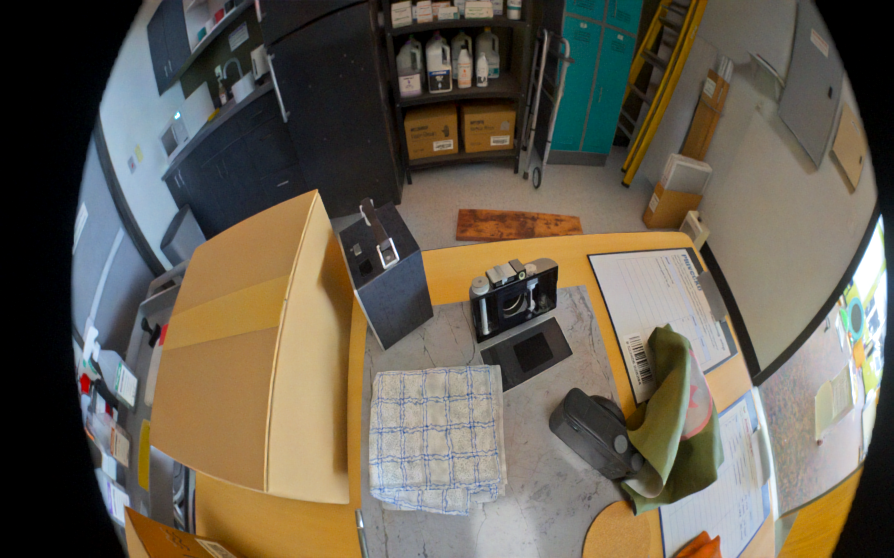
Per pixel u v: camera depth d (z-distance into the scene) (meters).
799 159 0.452
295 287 0.214
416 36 1.399
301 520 0.221
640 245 0.446
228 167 1.095
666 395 0.226
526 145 1.963
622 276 0.402
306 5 0.649
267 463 0.131
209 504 0.184
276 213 0.257
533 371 0.325
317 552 0.205
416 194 1.710
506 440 0.287
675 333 0.266
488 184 1.758
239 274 0.210
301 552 0.200
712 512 0.203
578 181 1.817
